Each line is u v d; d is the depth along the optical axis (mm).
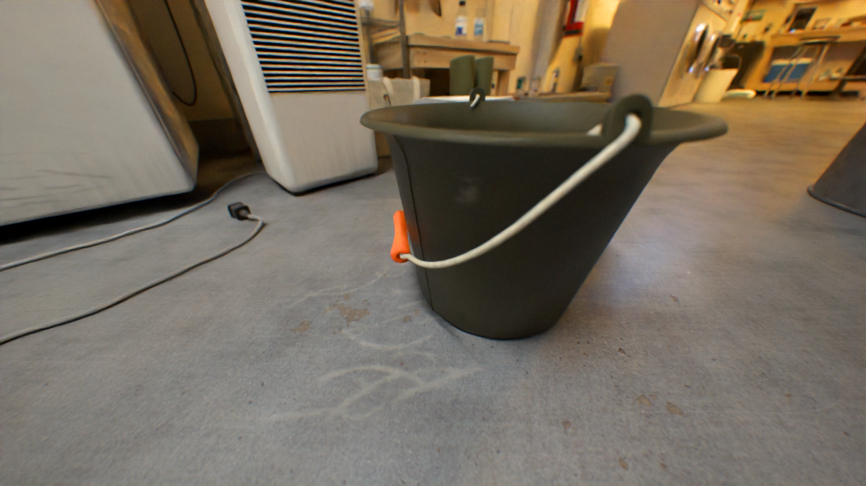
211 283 393
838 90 3430
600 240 218
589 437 217
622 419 228
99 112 496
